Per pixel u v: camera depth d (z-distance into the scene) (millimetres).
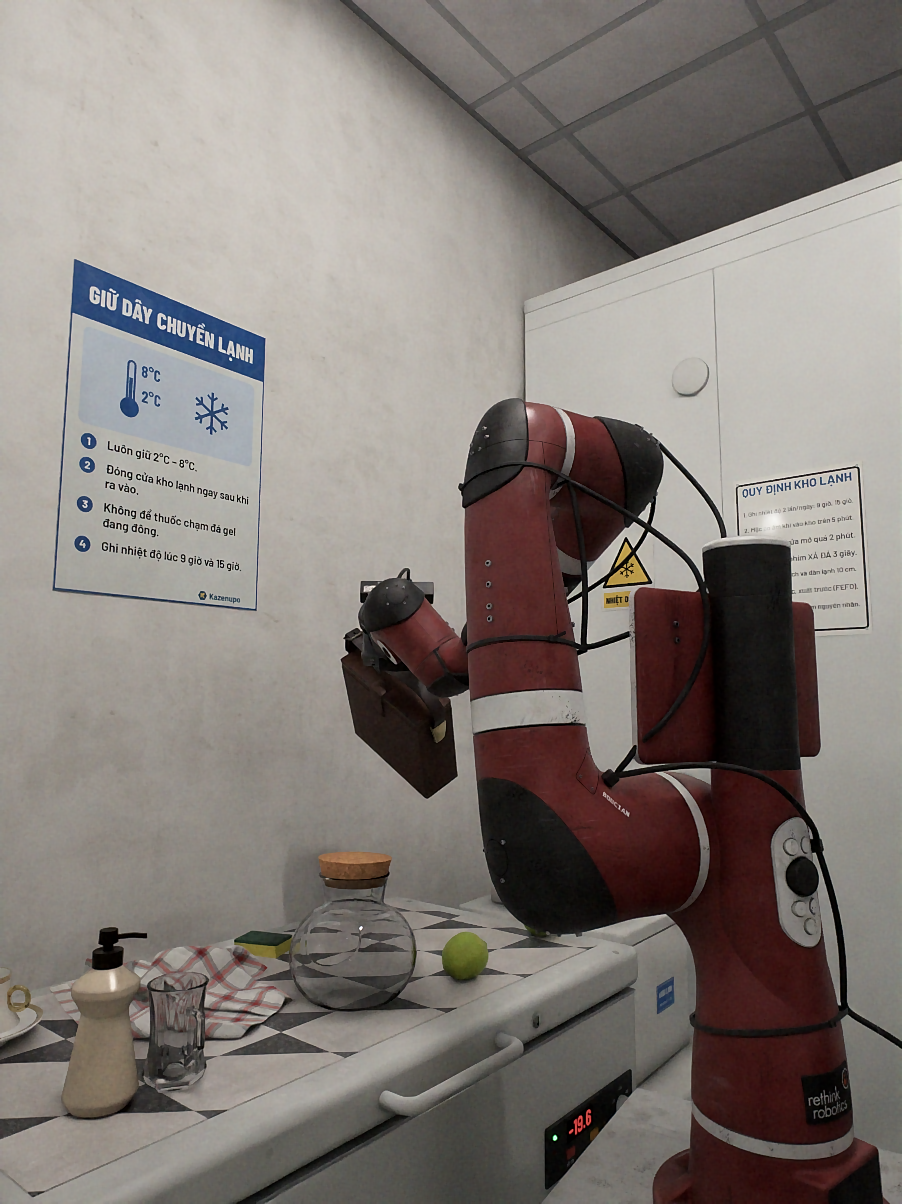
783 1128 679
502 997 1174
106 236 1515
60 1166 743
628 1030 1384
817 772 1878
